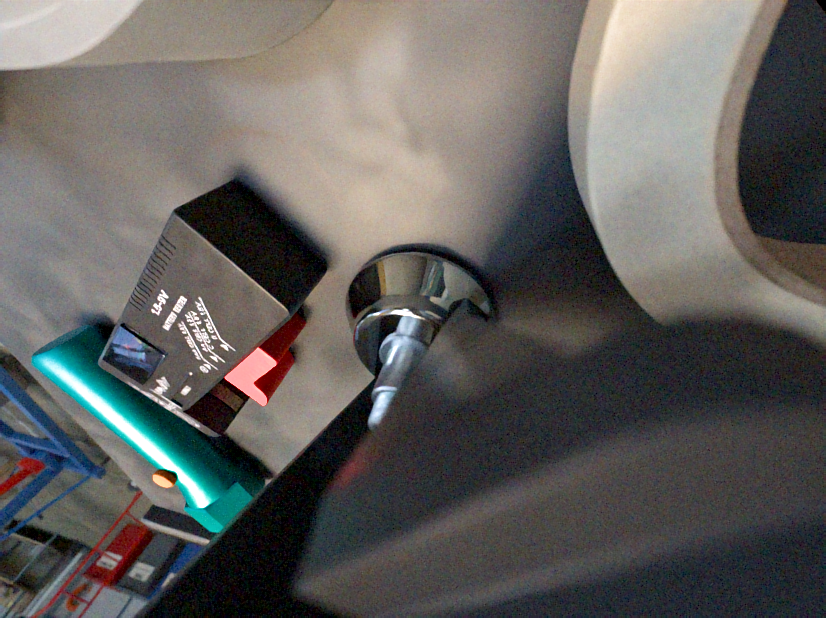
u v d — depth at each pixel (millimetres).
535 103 73
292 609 66
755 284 61
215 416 156
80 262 143
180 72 87
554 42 67
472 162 83
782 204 74
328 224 103
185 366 125
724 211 56
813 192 71
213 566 63
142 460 278
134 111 97
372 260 108
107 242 132
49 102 101
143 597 4507
